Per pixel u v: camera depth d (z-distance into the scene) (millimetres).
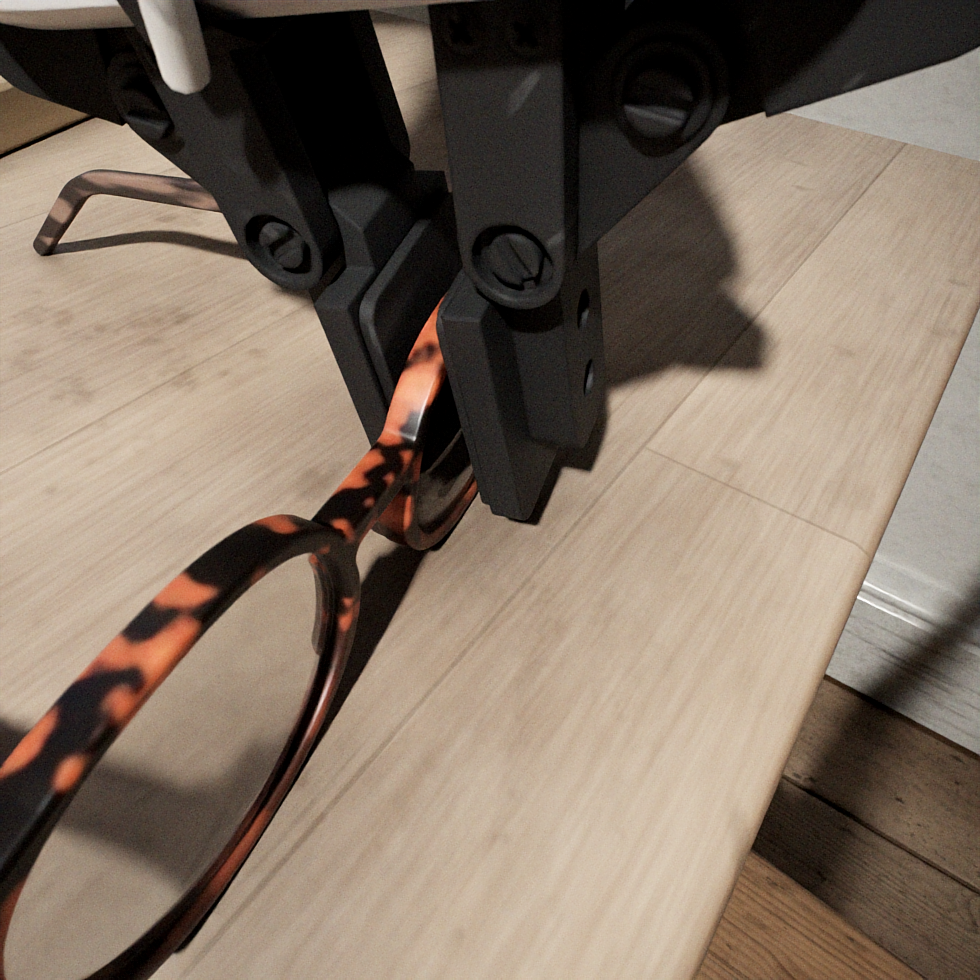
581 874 92
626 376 168
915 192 257
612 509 137
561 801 98
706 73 66
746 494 142
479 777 100
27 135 238
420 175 112
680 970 86
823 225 233
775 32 64
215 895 85
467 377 96
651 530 134
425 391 99
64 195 174
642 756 103
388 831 94
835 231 230
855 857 854
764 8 63
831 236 228
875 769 932
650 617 120
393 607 119
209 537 127
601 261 207
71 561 121
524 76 67
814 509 141
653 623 119
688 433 155
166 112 90
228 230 207
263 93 81
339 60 96
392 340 102
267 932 85
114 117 98
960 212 247
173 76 67
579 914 88
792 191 251
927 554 871
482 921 87
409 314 105
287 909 87
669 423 157
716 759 103
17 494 131
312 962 83
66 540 124
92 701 58
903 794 911
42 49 94
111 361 160
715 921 91
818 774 923
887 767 935
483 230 81
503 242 83
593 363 112
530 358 101
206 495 134
